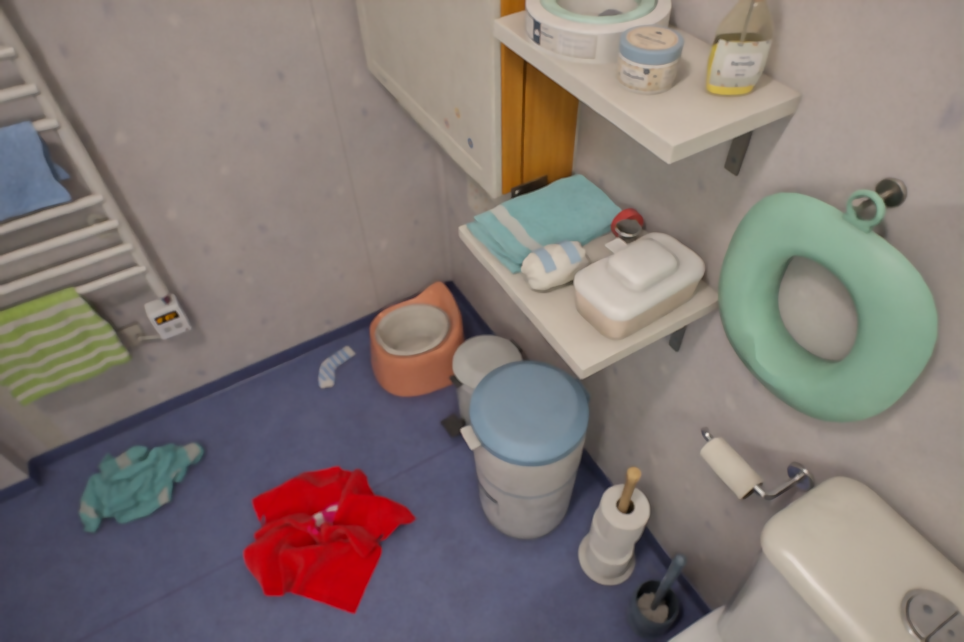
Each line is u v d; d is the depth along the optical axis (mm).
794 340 900
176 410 1969
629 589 1572
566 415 1358
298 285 1895
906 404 782
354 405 1963
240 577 1622
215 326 1837
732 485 1012
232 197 1595
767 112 723
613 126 1073
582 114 1138
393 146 1742
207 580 1619
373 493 1761
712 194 931
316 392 2000
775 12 725
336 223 1816
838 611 762
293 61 1449
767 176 829
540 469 1345
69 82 1251
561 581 1590
